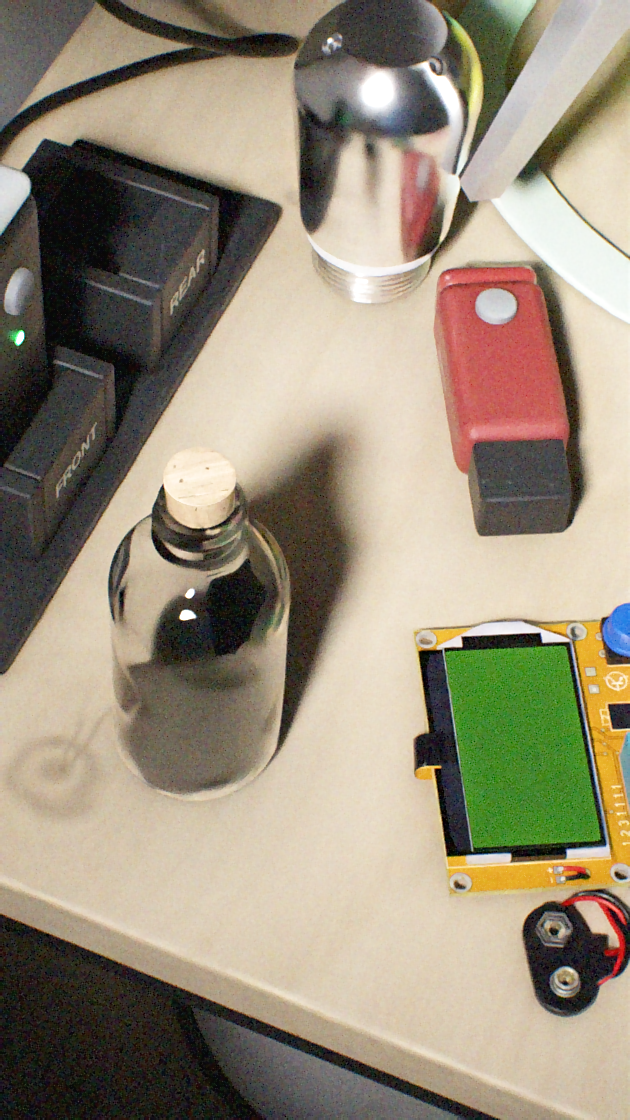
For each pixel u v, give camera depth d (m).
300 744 0.574
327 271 0.654
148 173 0.637
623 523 0.617
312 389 0.639
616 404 0.641
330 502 0.617
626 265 0.666
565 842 0.550
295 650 0.590
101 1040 0.936
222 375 0.641
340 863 0.555
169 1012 0.944
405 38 0.597
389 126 0.594
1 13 0.719
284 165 0.688
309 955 0.541
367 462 0.625
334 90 0.595
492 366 0.617
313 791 0.566
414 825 0.562
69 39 0.779
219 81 0.708
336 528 0.612
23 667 0.583
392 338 0.651
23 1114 0.917
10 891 0.550
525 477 0.598
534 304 0.631
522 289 0.633
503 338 0.623
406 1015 0.533
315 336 0.650
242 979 0.537
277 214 0.670
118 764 0.568
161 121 0.697
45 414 0.586
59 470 0.584
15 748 0.570
